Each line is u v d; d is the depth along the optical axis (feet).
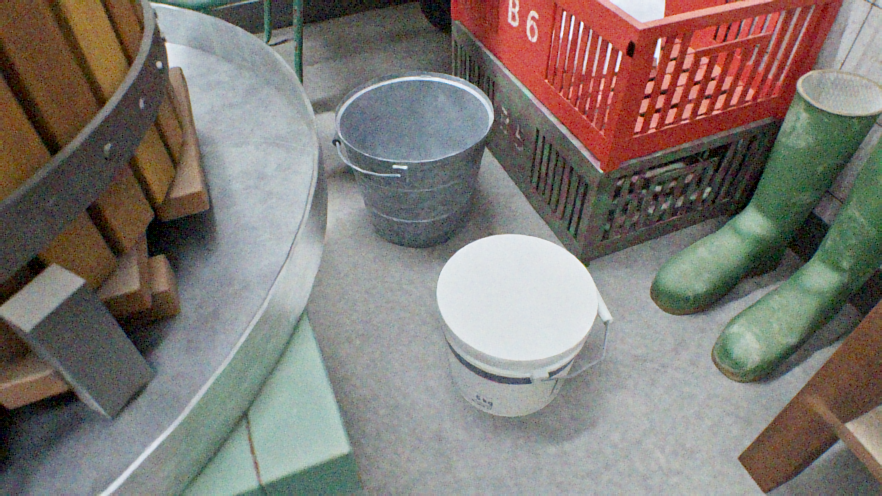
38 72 0.981
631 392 2.948
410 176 3.106
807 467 2.649
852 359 1.920
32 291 1.014
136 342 1.344
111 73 1.182
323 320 3.301
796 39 3.014
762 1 2.529
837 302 2.871
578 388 2.972
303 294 1.395
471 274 2.677
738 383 2.966
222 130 1.927
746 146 3.345
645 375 3.014
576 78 2.942
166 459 1.030
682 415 2.853
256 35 5.731
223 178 1.752
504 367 2.453
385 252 3.655
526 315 2.511
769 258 3.308
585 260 3.468
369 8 6.030
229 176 1.758
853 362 1.919
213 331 1.363
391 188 3.213
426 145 3.940
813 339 3.140
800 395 2.194
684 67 3.567
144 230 1.434
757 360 2.824
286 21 5.783
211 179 1.751
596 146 2.964
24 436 1.181
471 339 2.431
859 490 2.564
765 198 3.031
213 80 2.153
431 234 3.566
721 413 2.853
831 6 2.730
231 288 1.453
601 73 2.734
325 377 1.296
